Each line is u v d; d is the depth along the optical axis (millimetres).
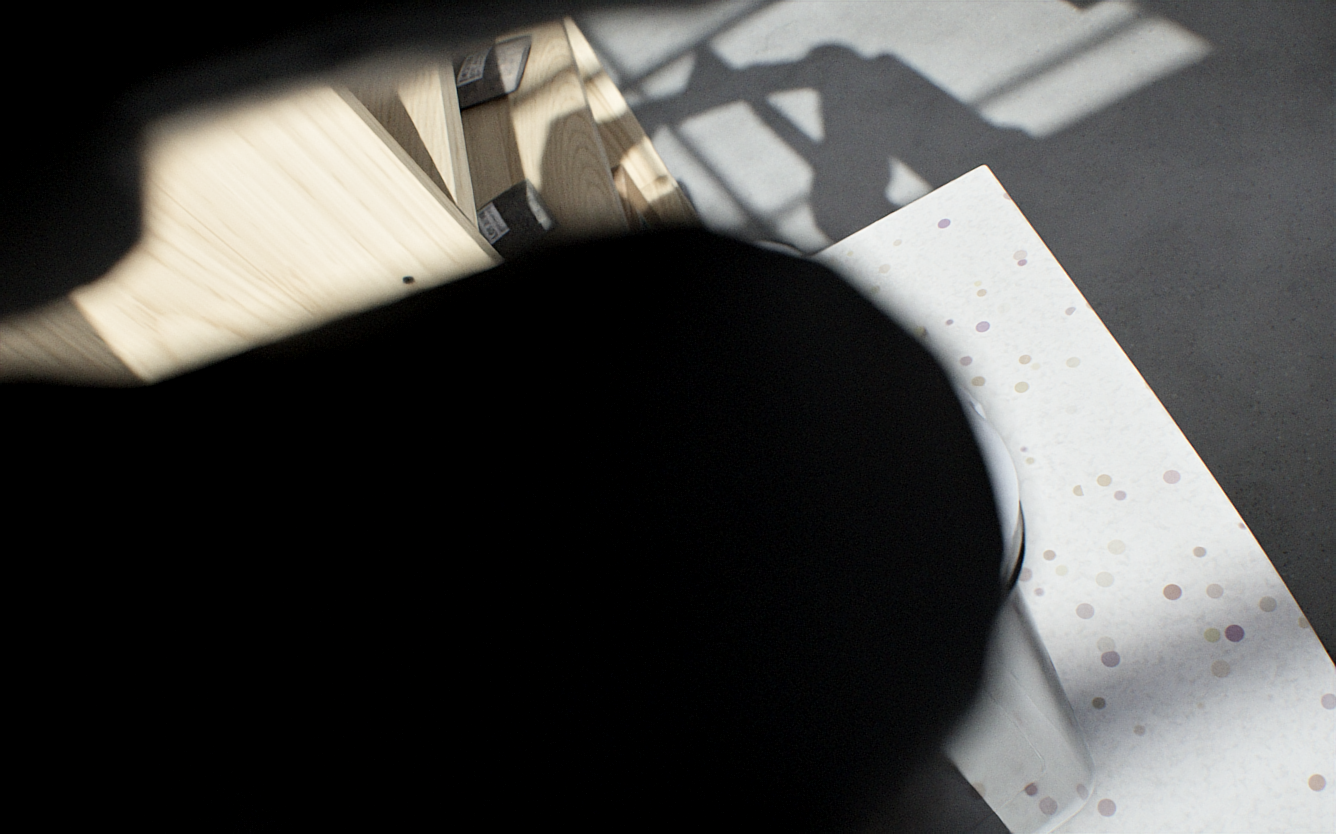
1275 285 1311
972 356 408
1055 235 1518
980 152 1675
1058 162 1588
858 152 1810
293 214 561
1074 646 331
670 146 2079
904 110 1812
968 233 442
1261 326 1292
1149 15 1660
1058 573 346
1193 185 1451
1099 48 1673
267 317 612
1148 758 304
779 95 2000
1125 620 328
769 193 1864
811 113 1926
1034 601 345
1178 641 317
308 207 559
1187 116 1518
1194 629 317
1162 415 359
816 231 1756
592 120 1262
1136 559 337
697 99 2120
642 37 2345
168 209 540
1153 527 340
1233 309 1323
